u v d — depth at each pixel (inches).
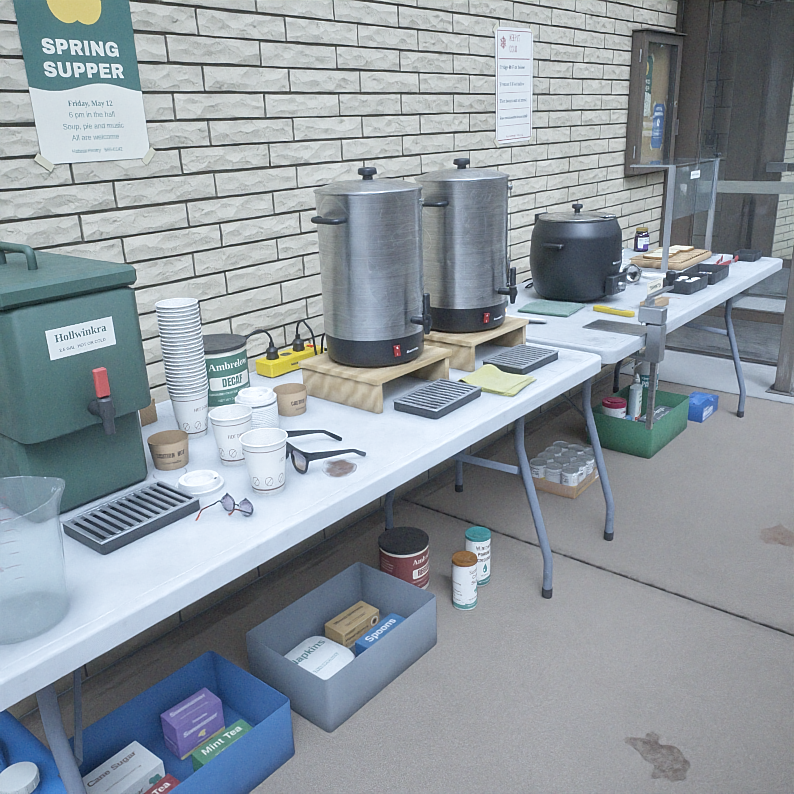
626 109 155.88
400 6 99.71
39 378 49.86
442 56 108.03
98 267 53.10
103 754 68.90
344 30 93.06
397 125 103.54
